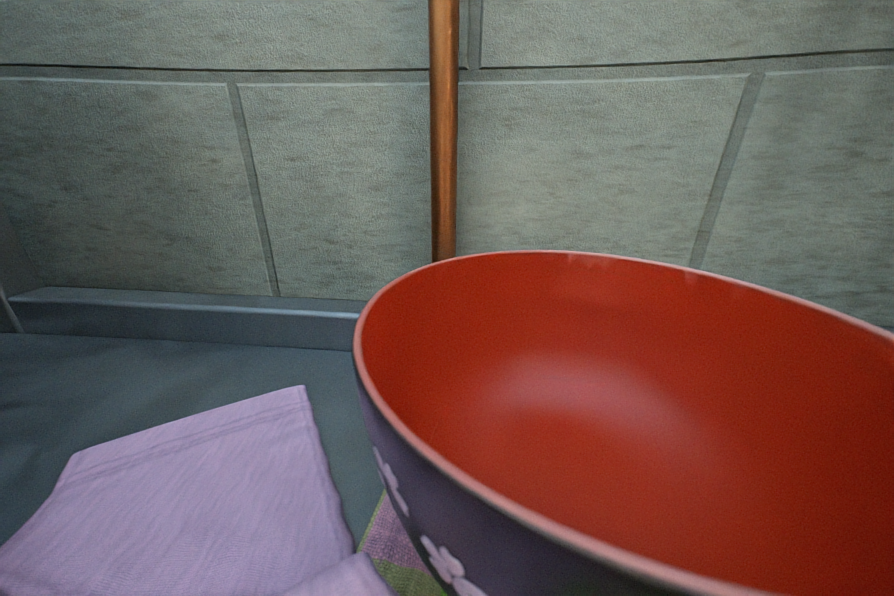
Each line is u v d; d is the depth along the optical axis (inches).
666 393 4.49
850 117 10.06
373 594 2.31
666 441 4.22
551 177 11.42
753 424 3.65
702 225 11.51
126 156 12.65
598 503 3.66
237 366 6.77
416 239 12.72
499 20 9.95
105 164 12.85
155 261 14.23
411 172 11.82
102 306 7.54
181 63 11.27
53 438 5.15
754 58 9.74
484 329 5.12
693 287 4.26
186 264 14.14
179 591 3.29
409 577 3.41
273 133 11.79
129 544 3.68
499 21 9.95
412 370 4.16
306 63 10.87
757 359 3.73
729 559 3.06
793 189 10.86
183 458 4.65
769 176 10.78
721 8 9.41
